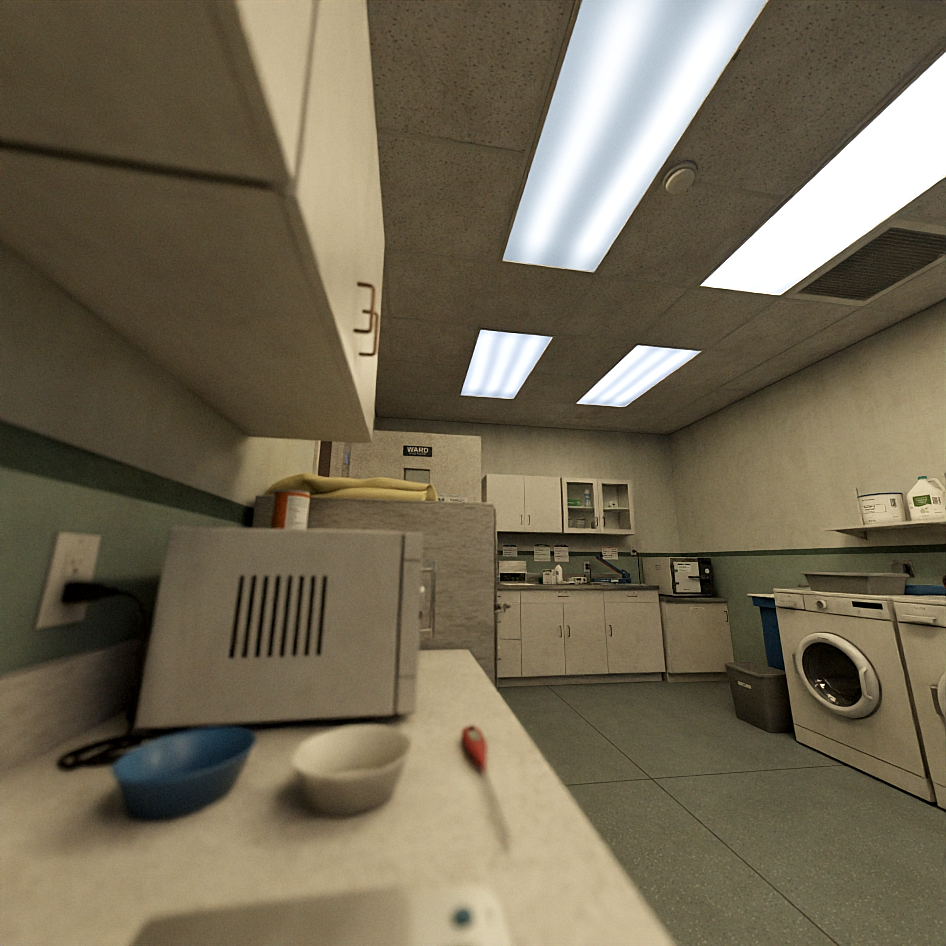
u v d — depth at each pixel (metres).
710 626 4.036
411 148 1.630
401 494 1.254
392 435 2.823
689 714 3.093
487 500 4.277
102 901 0.271
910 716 2.048
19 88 0.289
